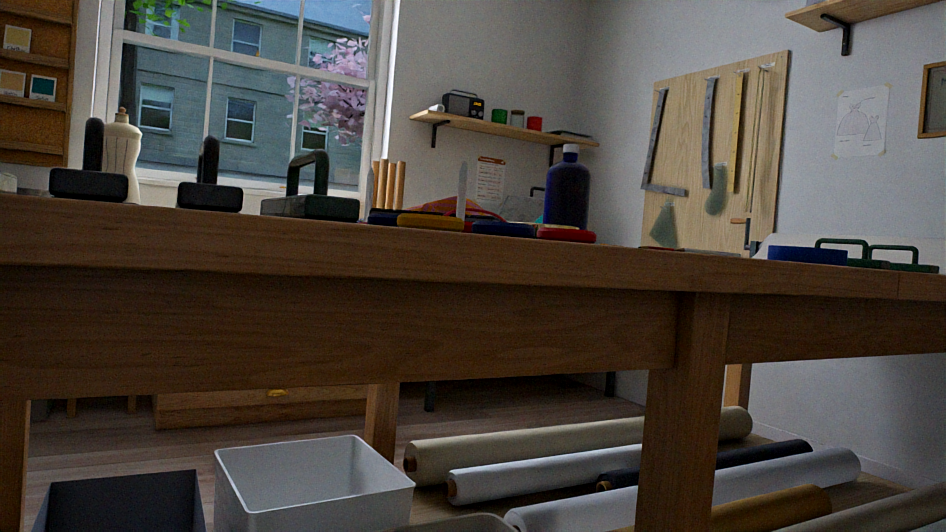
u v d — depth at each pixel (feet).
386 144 11.715
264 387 1.703
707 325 2.501
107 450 7.322
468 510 5.056
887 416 7.971
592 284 1.961
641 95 12.245
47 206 1.222
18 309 1.407
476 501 5.128
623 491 4.804
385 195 10.691
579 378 13.330
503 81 12.850
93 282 1.480
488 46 12.616
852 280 2.738
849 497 5.972
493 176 12.862
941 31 7.673
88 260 1.264
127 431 8.034
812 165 9.065
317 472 5.187
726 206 10.283
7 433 4.077
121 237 1.292
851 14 8.324
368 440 5.515
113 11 9.540
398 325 1.897
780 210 9.478
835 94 8.817
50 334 1.442
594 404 11.495
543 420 10.168
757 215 9.760
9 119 8.662
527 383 12.835
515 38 12.934
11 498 4.109
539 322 2.170
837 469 6.073
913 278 3.023
